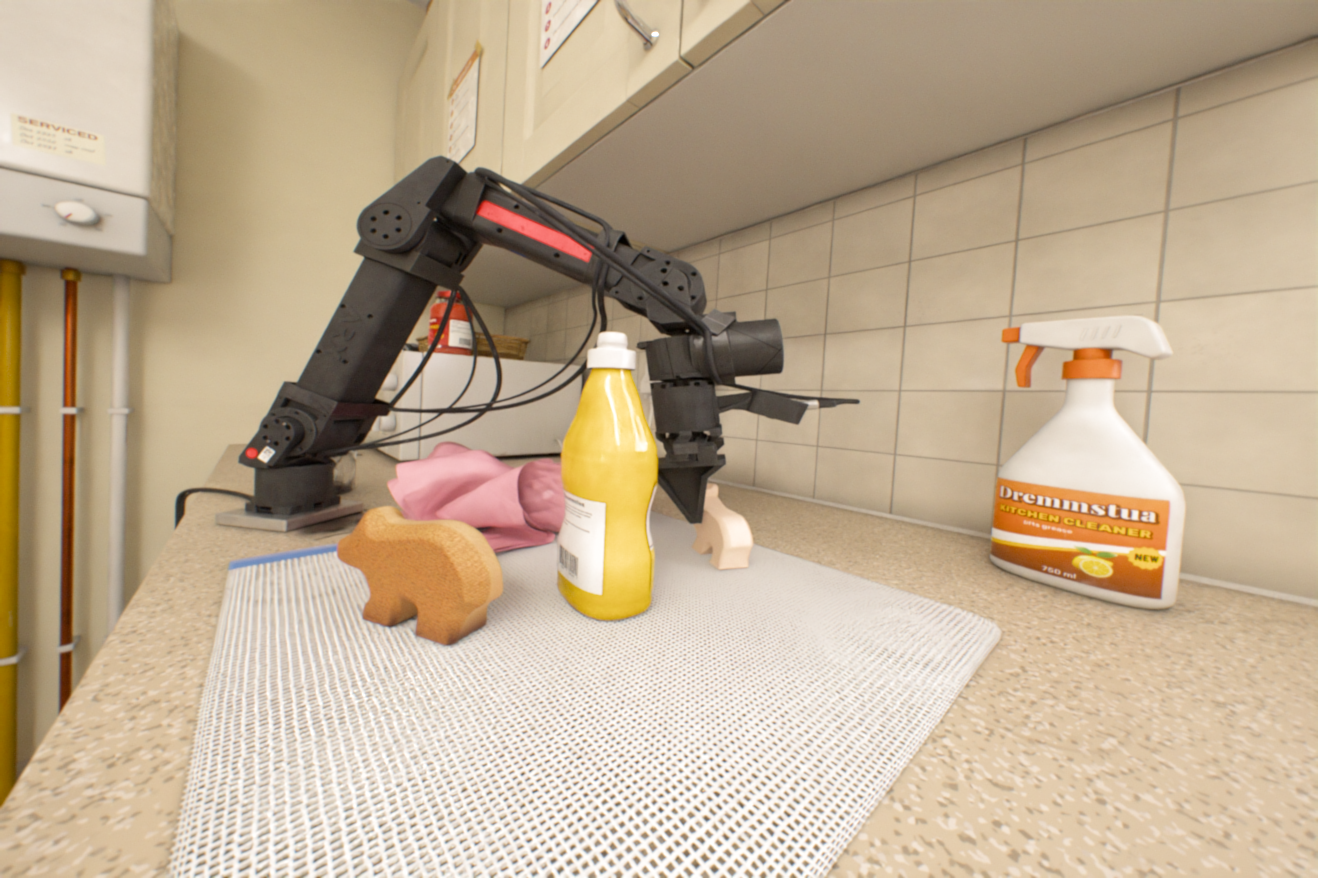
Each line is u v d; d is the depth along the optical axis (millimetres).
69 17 668
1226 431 348
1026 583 340
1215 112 355
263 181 1024
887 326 539
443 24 868
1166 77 365
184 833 128
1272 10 303
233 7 975
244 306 1016
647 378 781
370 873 118
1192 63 350
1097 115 406
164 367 941
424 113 983
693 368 368
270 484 417
